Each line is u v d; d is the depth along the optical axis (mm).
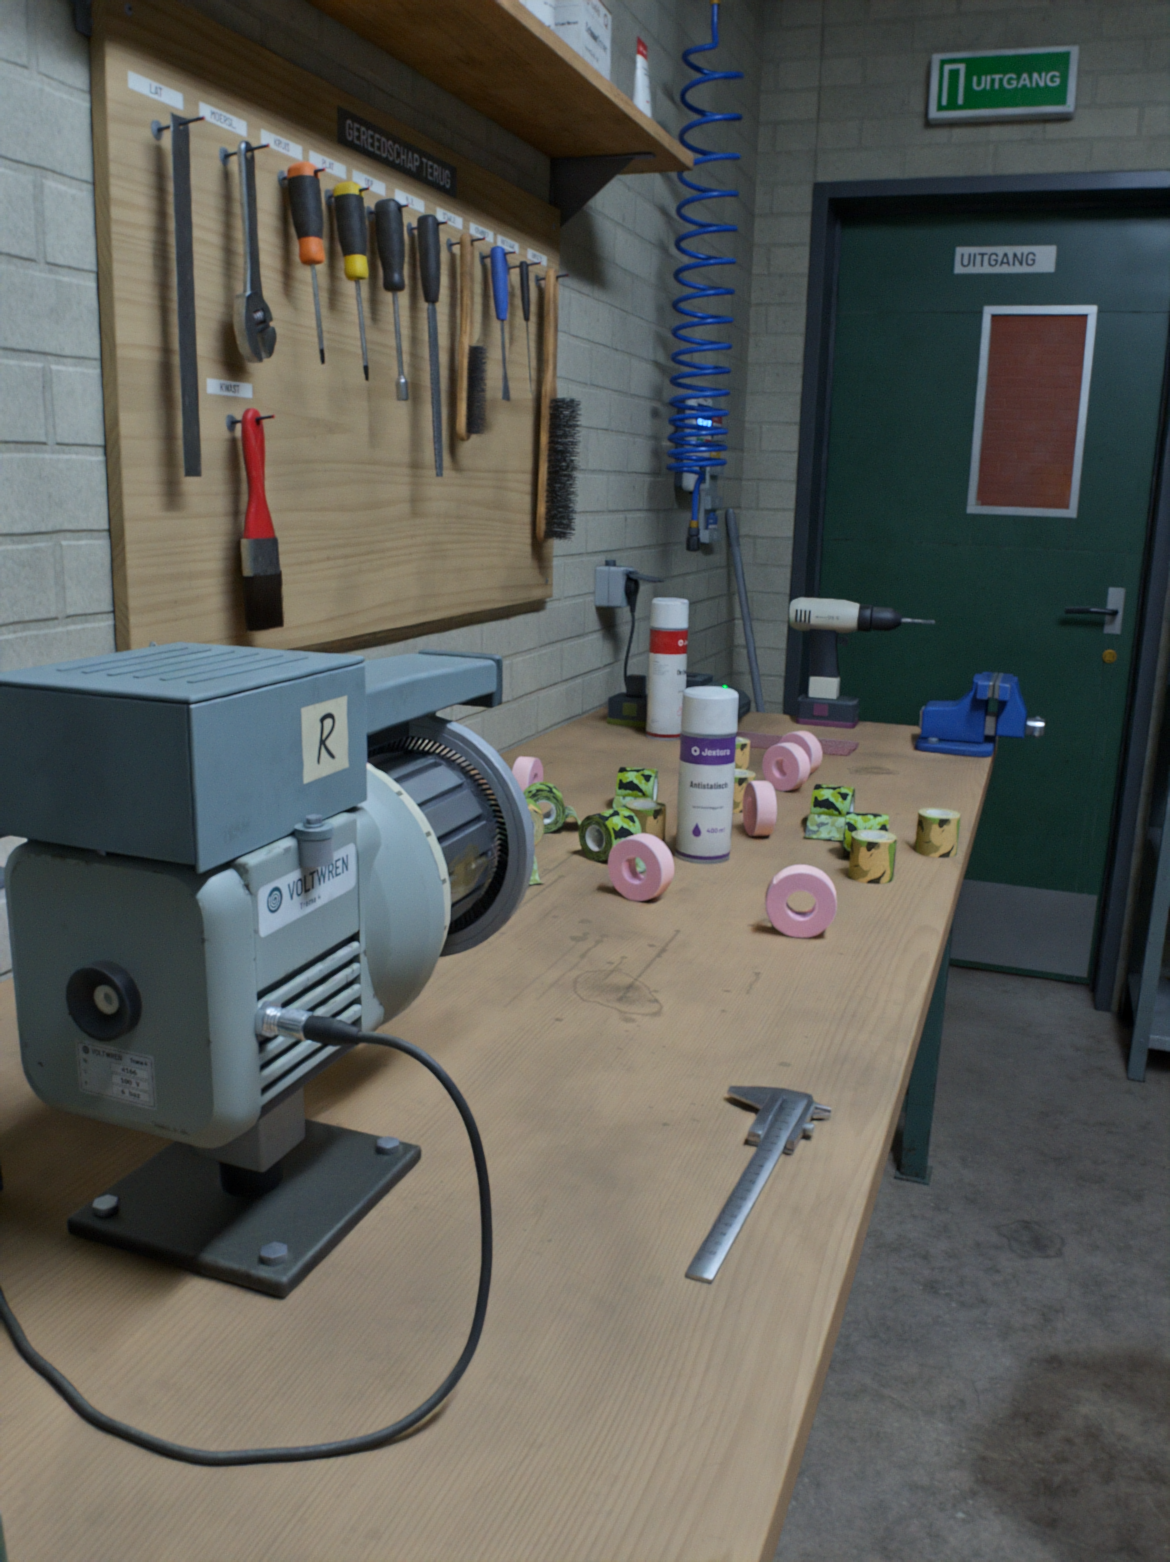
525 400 1931
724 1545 514
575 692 2331
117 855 605
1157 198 2961
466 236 1625
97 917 611
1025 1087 2874
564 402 1925
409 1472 549
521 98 1649
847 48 3034
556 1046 981
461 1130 849
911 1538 1603
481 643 1923
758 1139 834
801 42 3067
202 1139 622
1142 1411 1838
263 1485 538
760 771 1952
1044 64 2845
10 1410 575
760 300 3239
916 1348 1977
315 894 659
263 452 1259
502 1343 637
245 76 1213
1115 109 2862
